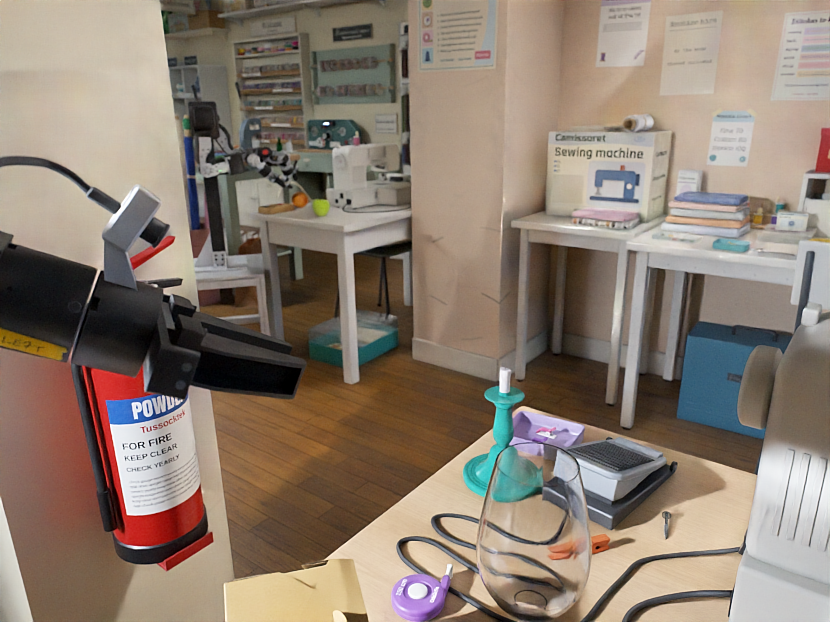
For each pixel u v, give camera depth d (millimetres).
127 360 359
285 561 1746
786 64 2303
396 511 750
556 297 3050
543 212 2809
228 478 2144
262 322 2984
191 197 3796
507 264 2744
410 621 590
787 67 2303
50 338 339
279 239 2909
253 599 485
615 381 2558
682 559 663
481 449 882
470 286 2821
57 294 337
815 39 2231
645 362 2864
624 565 656
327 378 2924
